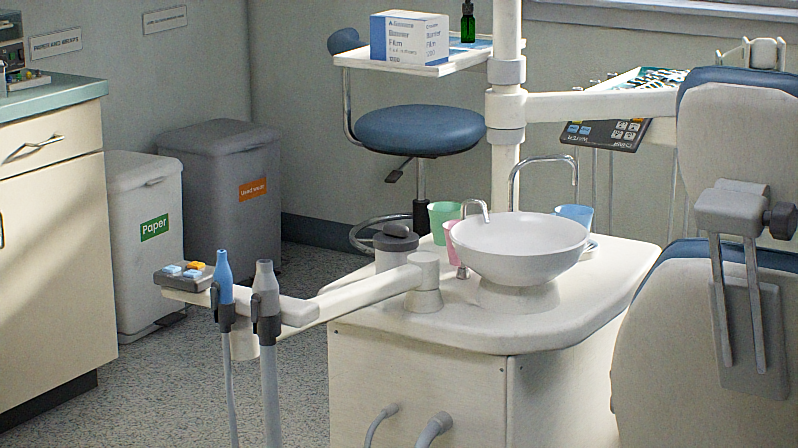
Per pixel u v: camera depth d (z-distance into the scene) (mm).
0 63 3519
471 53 2787
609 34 4368
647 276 1968
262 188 4742
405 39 2665
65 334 3767
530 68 4541
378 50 2708
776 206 1697
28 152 3565
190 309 4592
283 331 2215
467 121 4289
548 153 4583
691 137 1771
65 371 3788
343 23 4876
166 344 4317
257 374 4098
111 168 4285
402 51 2676
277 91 5099
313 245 5179
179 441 3698
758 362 1844
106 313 3885
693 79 1754
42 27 4294
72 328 3786
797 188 1730
